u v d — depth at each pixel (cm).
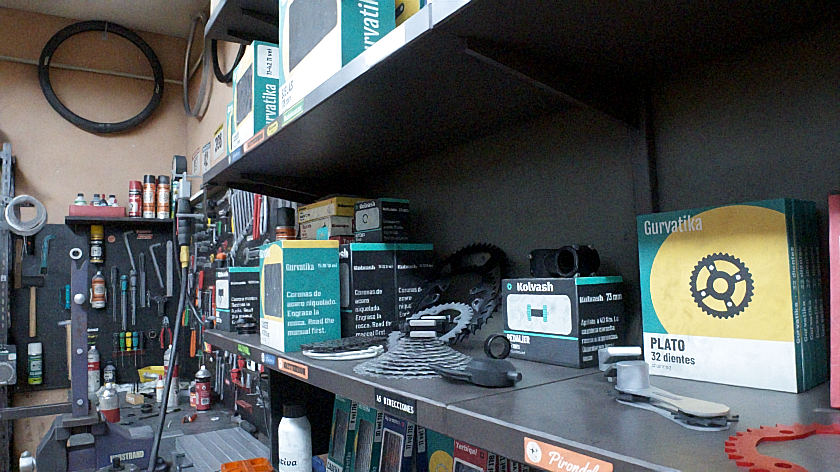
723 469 30.9
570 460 37.6
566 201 83.1
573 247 69.4
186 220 132.2
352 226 121.3
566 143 83.2
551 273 74.5
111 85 312.6
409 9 81.3
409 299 102.7
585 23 52.3
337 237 115.8
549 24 52.4
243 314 126.5
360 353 80.0
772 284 49.3
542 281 70.6
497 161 96.3
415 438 102.9
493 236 96.8
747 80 60.7
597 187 78.3
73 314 145.8
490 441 44.7
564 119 83.6
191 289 305.3
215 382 251.3
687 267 56.4
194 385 275.6
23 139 285.3
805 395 46.5
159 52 329.3
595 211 78.5
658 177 70.2
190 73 318.2
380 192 130.5
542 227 87.1
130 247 310.4
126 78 317.5
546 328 69.9
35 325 277.7
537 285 71.4
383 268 100.1
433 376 63.6
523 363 70.8
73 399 143.9
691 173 66.4
